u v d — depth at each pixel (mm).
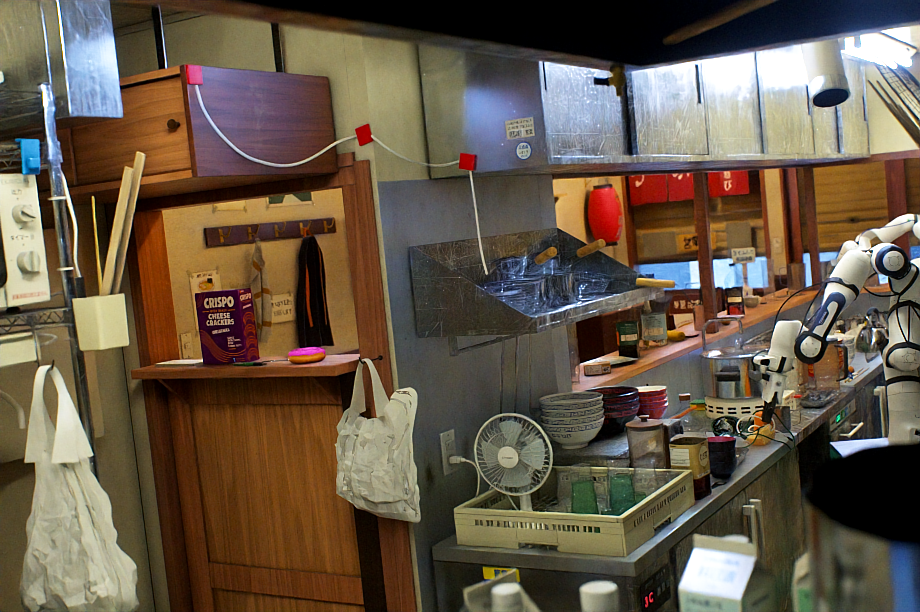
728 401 4297
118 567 2135
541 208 3784
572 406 3506
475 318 3018
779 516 3863
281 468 3344
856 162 6597
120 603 2116
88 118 2325
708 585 1337
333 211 6607
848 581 816
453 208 3314
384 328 3022
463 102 3121
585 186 9514
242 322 3265
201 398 3464
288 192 3139
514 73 3031
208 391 3446
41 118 2234
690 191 9448
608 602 1273
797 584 1328
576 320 3125
